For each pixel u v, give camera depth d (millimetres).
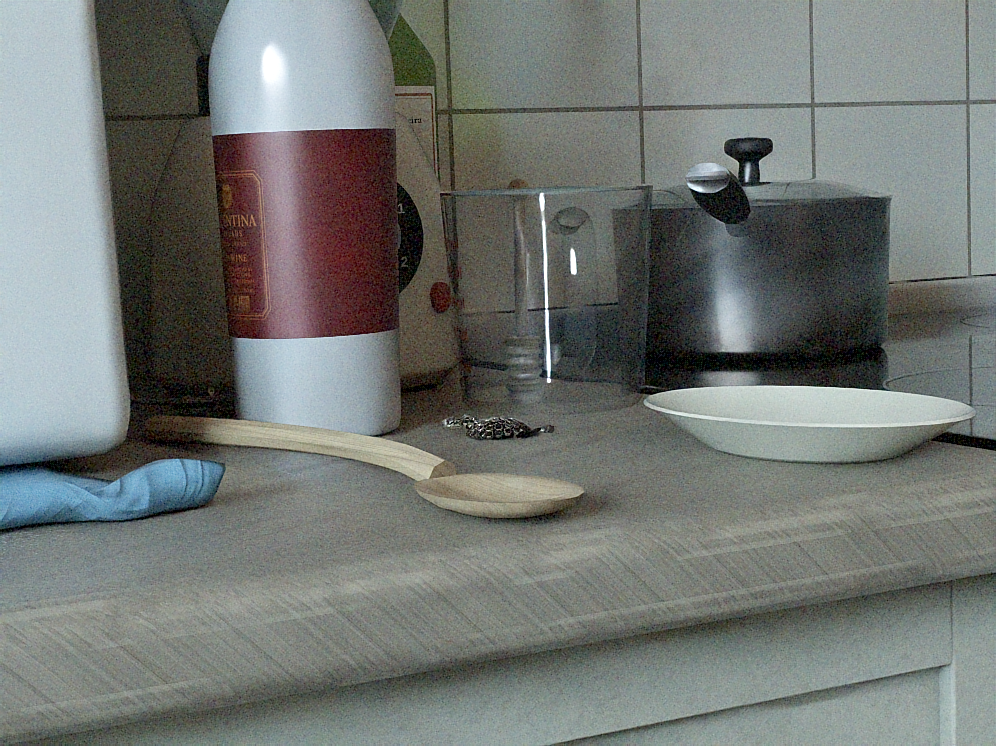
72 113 706
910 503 640
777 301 1057
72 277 704
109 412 710
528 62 1246
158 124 1130
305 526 606
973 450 712
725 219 982
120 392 714
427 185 973
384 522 608
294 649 534
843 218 1063
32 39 700
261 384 796
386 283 805
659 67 1295
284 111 774
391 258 809
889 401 746
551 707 619
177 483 633
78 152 707
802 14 1348
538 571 571
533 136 1252
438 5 1211
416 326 957
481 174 1236
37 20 701
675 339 1081
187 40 1134
